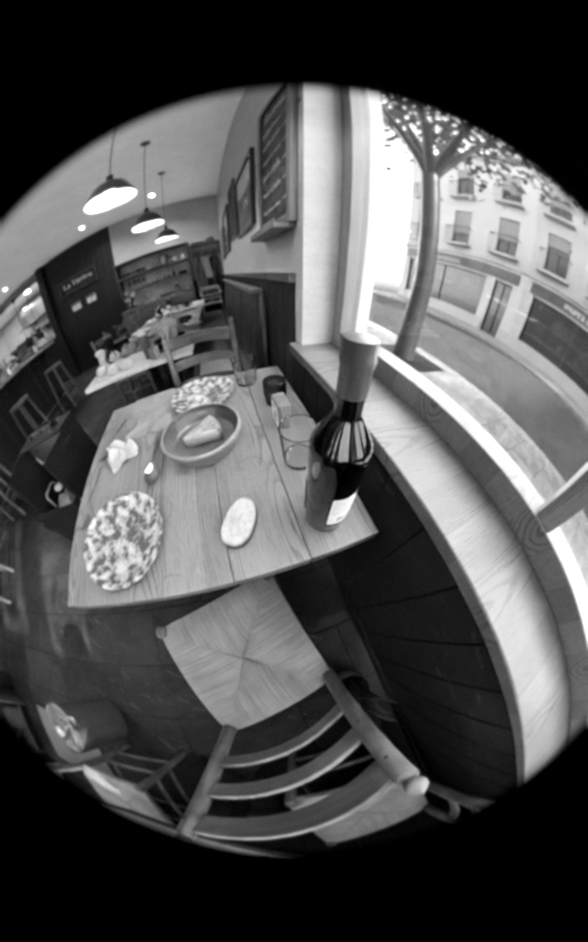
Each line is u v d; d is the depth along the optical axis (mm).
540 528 183
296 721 534
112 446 431
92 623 693
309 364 545
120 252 1806
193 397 608
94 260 1612
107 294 2305
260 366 1101
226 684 380
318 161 166
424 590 332
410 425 385
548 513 172
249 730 491
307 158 156
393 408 418
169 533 349
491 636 155
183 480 424
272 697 361
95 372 2951
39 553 861
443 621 280
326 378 489
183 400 598
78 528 335
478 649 191
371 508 481
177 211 1661
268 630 483
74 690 361
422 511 281
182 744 373
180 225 1930
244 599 534
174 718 473
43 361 1609
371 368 151
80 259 1400
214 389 631
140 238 1790
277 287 640
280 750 185
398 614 441
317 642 781
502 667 122
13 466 1143
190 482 421
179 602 866
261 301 822
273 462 455
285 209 341
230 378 694
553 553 156
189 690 592
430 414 372
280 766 354
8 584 581
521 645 127
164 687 575
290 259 482
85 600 244
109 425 562
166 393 653
